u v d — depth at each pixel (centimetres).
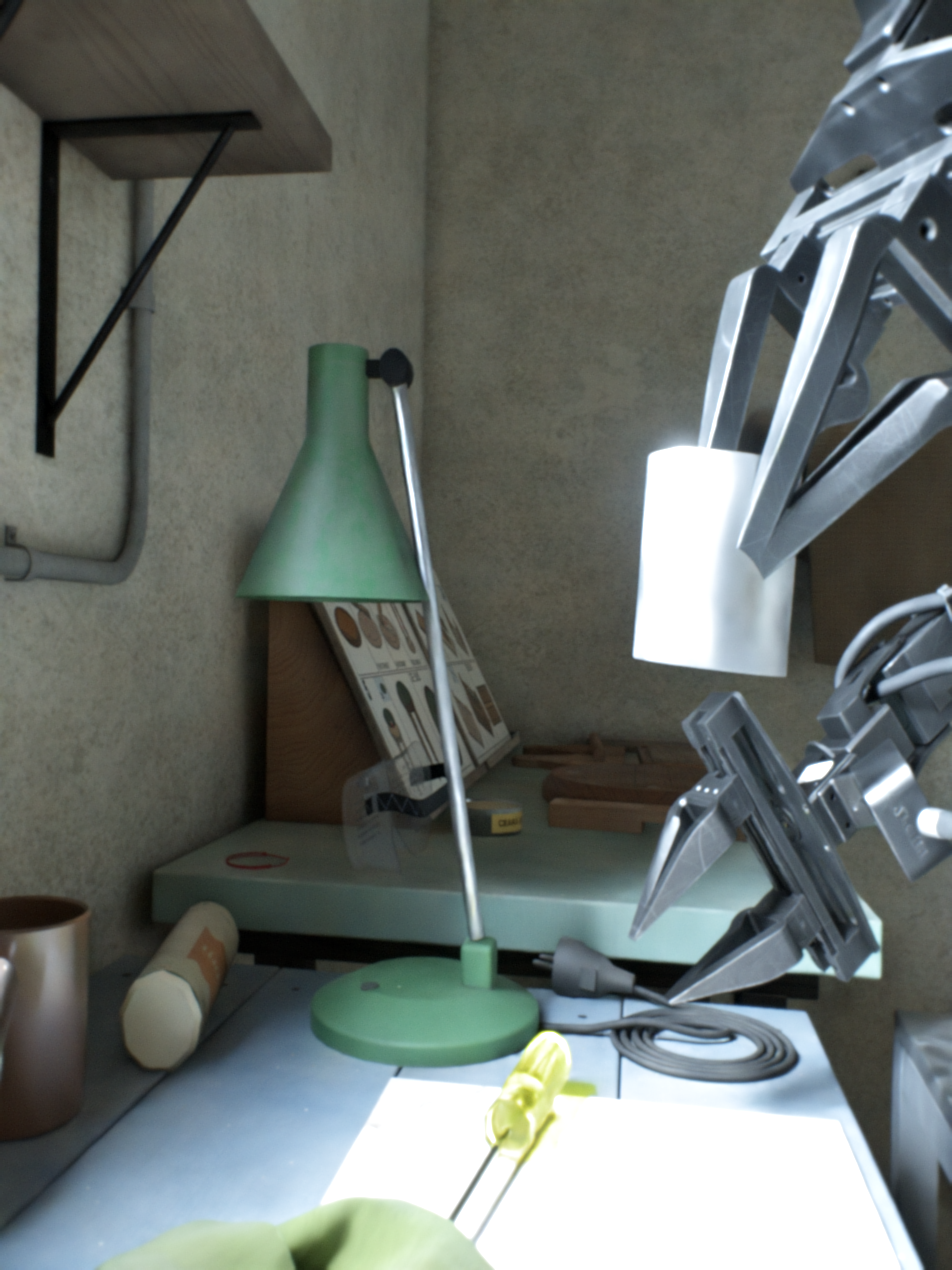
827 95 215.3
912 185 28.1
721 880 101.0
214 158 81.1
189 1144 59.8
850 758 61.7
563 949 85.7
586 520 223.0
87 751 91.1
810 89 215.8
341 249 164.9
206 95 77.6
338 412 78.4
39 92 77.9
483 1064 72.2
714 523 30.6
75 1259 48.7
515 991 79.7
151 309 96.7
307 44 146.5
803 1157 59.8
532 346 224.8
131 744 99.1
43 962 59.7
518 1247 50.2
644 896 63.6
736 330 35.2
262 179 130.3
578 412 223.3
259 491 131.3
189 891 97.5
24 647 81.5
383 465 194.5
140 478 96.5
